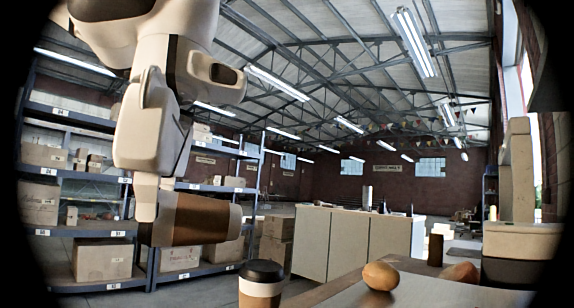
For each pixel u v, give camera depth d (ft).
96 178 5.963
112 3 0.727
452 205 58.266
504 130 15.764
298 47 34.344
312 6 23.233
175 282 7.901
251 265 1.121
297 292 8.239
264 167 68.139
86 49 29.957
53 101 13.045
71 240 10.332
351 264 7.951
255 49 35.864
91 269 5.862
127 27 0.817
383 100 47.088
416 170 65.815
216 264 9.060
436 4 17.337
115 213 15.703
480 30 18.188
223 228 0.868
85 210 14.358
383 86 38.051
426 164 64.432
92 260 5.910
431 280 1.315
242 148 62.330
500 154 4.640
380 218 7.640
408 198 65.363
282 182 73.741
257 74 20.220
